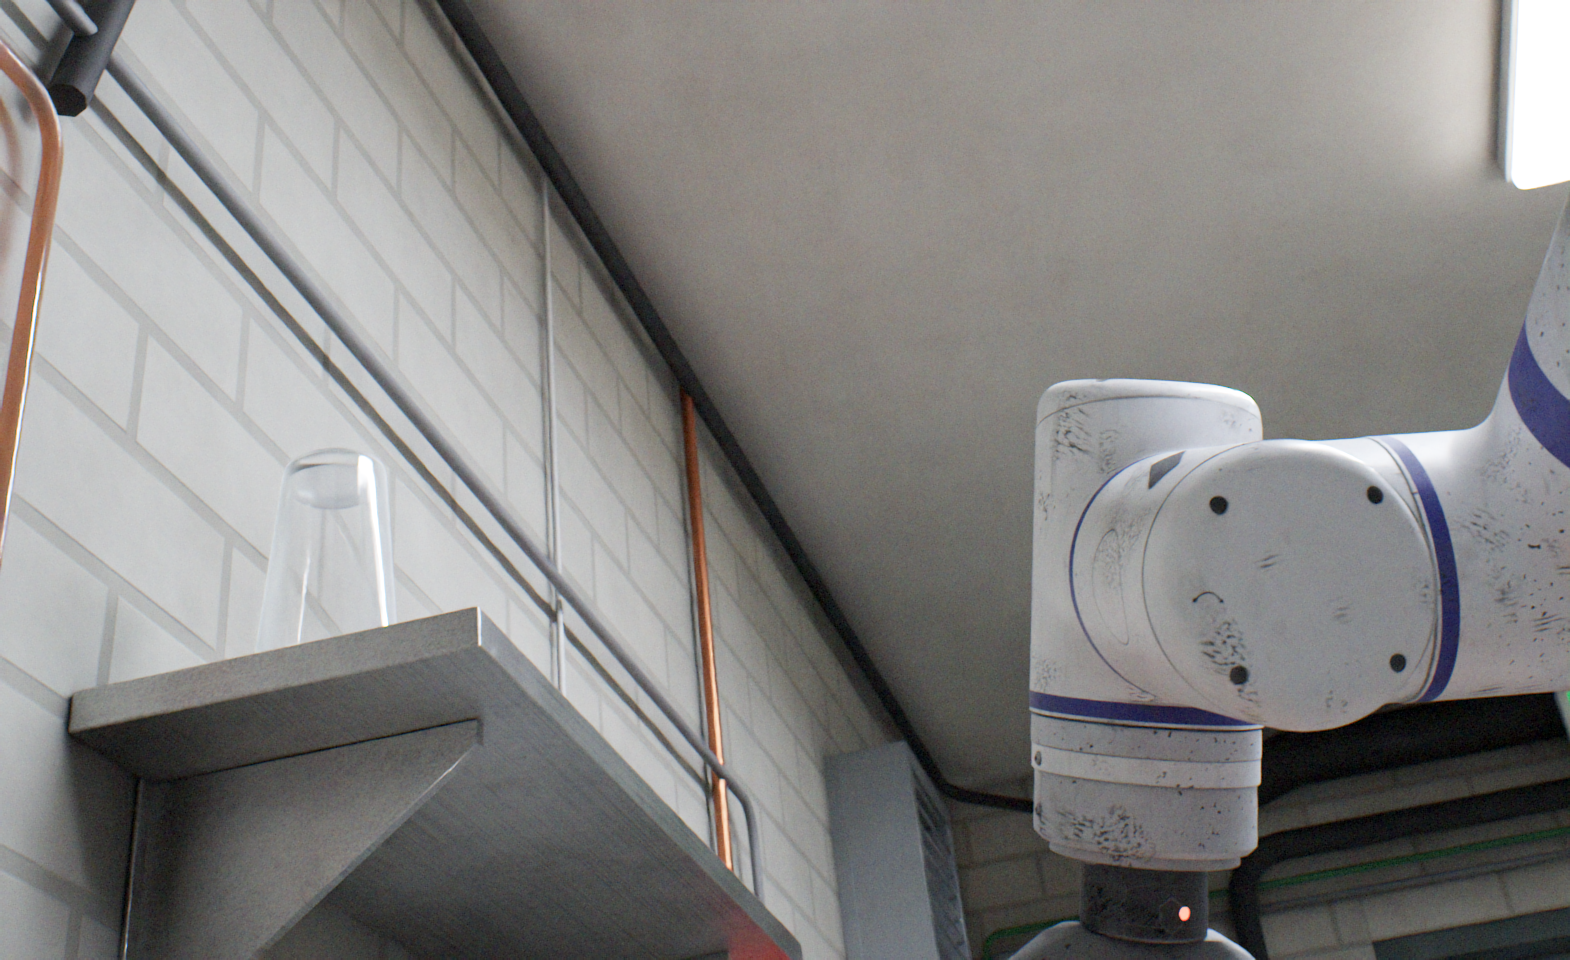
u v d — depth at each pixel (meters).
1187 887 0.836
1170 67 1.967
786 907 2.206
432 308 1.553
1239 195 2.153
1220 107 2.026
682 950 1.273
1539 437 0.727
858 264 2.180
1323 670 0.690
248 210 1.198
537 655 1.594
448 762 0.943
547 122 1.934
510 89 1.816
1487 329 2.432
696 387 2.259
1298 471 0.707
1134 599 0.733
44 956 0.862
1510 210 2.231
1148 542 0.724
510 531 1.540
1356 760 3.276
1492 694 0.760
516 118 1.846
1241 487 0.704
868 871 2.500
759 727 2.292
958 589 2.853
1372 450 0.771
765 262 2.159
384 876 1.110
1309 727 0.691
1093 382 0.881
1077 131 2.033
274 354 1.246
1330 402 2.534
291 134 1.360
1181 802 0.822
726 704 2.166
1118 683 0.829
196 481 1.104
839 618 2.786
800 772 2.448
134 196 1.115
